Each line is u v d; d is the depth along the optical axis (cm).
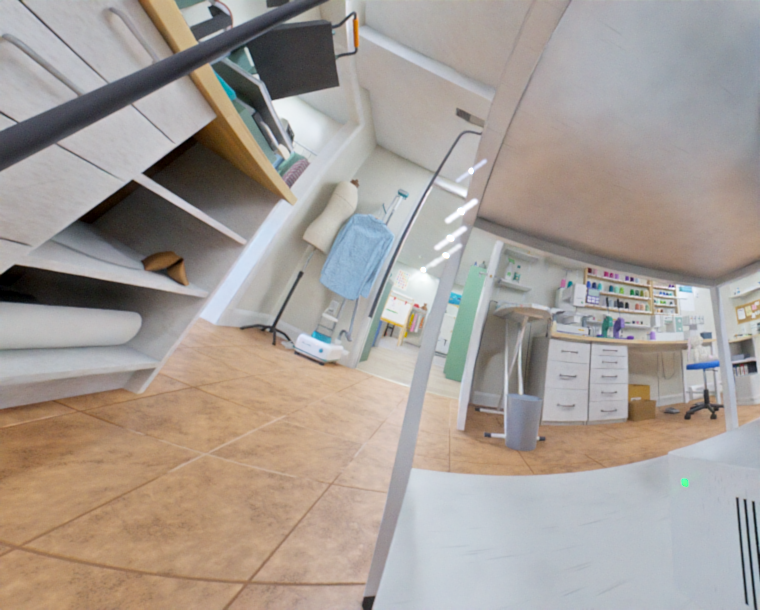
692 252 78.7
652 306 292.4
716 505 11.6
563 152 46.4
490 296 203.0
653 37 32.3
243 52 37.7
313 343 69.5
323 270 105.2
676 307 309.9
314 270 109.3
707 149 46.4
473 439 67.4
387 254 151.4
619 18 30.5
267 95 38.3
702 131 43.4
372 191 184.9
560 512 18.0
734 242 75.1
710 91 38.0
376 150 208.6
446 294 46.3
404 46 143.3
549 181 52.2
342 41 96.4
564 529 14.3
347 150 158.4
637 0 29.0
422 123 195.5
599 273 290.2
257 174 39.8
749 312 337.8
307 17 73.2
